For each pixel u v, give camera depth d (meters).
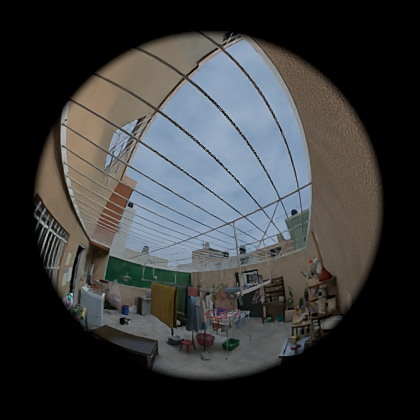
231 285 4.181
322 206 0.537
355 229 0.198
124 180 3.579
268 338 1.258
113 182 2.513
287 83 0.181
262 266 3.738
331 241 0.499
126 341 0.656
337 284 0.374
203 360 0.800
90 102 0.275
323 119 0.167
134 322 1.912
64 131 0.206
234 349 1.124
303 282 2.371
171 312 1.028
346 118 0.080
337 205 0.325
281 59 0.097
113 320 1.482
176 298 1.150
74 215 0.832
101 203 2.141
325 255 0.697
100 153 0.943
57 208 0.429
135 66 0.318
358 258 0.166
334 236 0.434
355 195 0.171
